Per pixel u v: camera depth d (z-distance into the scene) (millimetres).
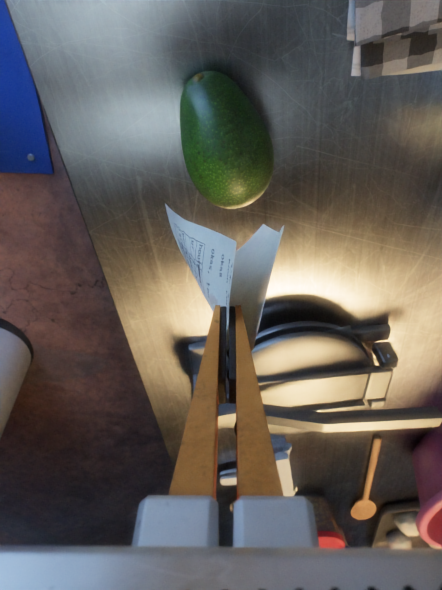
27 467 2132
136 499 2449
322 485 737
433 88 326
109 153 336
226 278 141
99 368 1711
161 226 382
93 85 304
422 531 612
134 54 294
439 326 501
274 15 287
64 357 1653
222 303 145
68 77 299
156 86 308
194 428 91
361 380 489
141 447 2107
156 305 441
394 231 409
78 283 1434
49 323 1535
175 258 406
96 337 1601
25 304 1470
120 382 1778
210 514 72
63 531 2630
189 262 180
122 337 1613
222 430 600
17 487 2247
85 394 1808
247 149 280
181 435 599
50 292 1448
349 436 641
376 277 444
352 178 369
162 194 362
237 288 186
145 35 287
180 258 406
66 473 2202
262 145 287
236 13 284
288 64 307
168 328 464
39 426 1923
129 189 357
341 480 731
